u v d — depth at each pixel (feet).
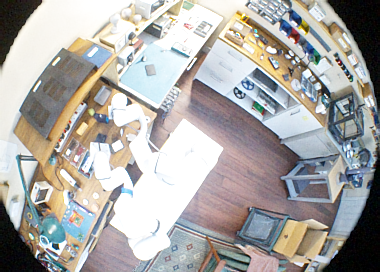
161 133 6.597
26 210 2.588
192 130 4.612
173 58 4.585
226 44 4.664
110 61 2.621
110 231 5.417
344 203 8.086
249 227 6.060
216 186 6.675
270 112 6.939
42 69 2.123
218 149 4.675
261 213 6.288
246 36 4.788
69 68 2.225
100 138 3.745
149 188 4.089
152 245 2.058
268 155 7.500
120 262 5.177
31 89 1.993
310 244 3.890
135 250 2.007
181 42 4.769
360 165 5.073
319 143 5.777
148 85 4.273
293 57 5.241
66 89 2.164
